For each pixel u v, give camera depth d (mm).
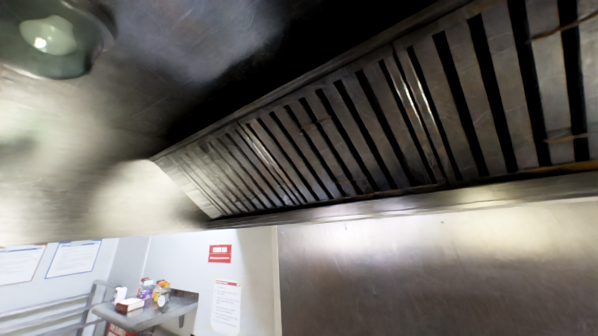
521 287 417
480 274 456
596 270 374
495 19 278
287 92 428
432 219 539
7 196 483
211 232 1053
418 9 487
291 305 681
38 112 572
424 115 374
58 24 315
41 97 532
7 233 465
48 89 507
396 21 513
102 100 563
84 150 621
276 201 664
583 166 340
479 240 475
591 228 392
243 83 543
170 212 753
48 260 1412
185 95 571
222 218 841
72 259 1495
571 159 342
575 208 411
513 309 413
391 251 568
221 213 820
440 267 498
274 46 440
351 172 502
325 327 600
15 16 322
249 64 482
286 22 390
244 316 772
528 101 343
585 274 379
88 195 594
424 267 516
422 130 390
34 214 505
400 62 340
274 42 430
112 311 905
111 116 638
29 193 510
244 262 860
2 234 460
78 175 592
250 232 898
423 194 441
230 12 364
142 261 1373
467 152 388
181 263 1113
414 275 522
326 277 646
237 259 889
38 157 543
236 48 437
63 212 544
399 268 545
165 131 757
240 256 884
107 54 425
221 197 757
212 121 716
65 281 1439
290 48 448
